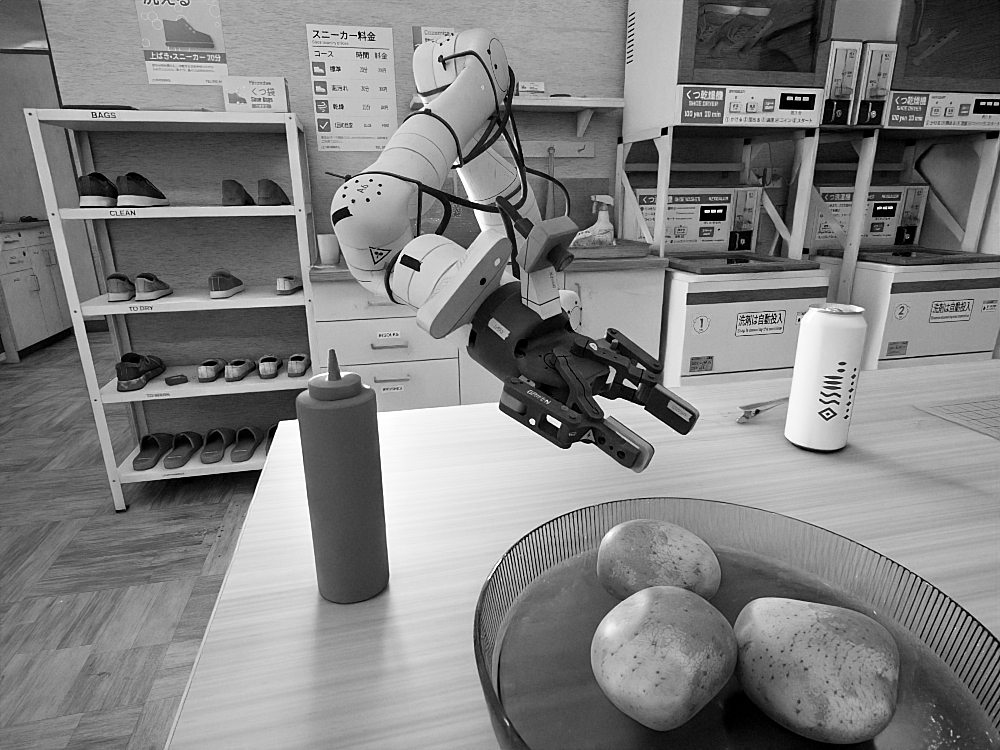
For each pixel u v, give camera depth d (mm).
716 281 2000
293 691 363
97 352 4231
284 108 1981
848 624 313
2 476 2362
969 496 583
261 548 510
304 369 2166
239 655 391
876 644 305
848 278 2333
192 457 2188
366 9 2096
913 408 818
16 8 4965
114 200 1925
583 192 2457
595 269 1980
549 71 2292
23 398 3278
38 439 2720
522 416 401
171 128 1955
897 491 594
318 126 2167
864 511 558
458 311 431
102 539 1921
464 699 356
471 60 670
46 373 3739
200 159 2117
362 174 550
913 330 2245
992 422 759
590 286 2015
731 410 818
